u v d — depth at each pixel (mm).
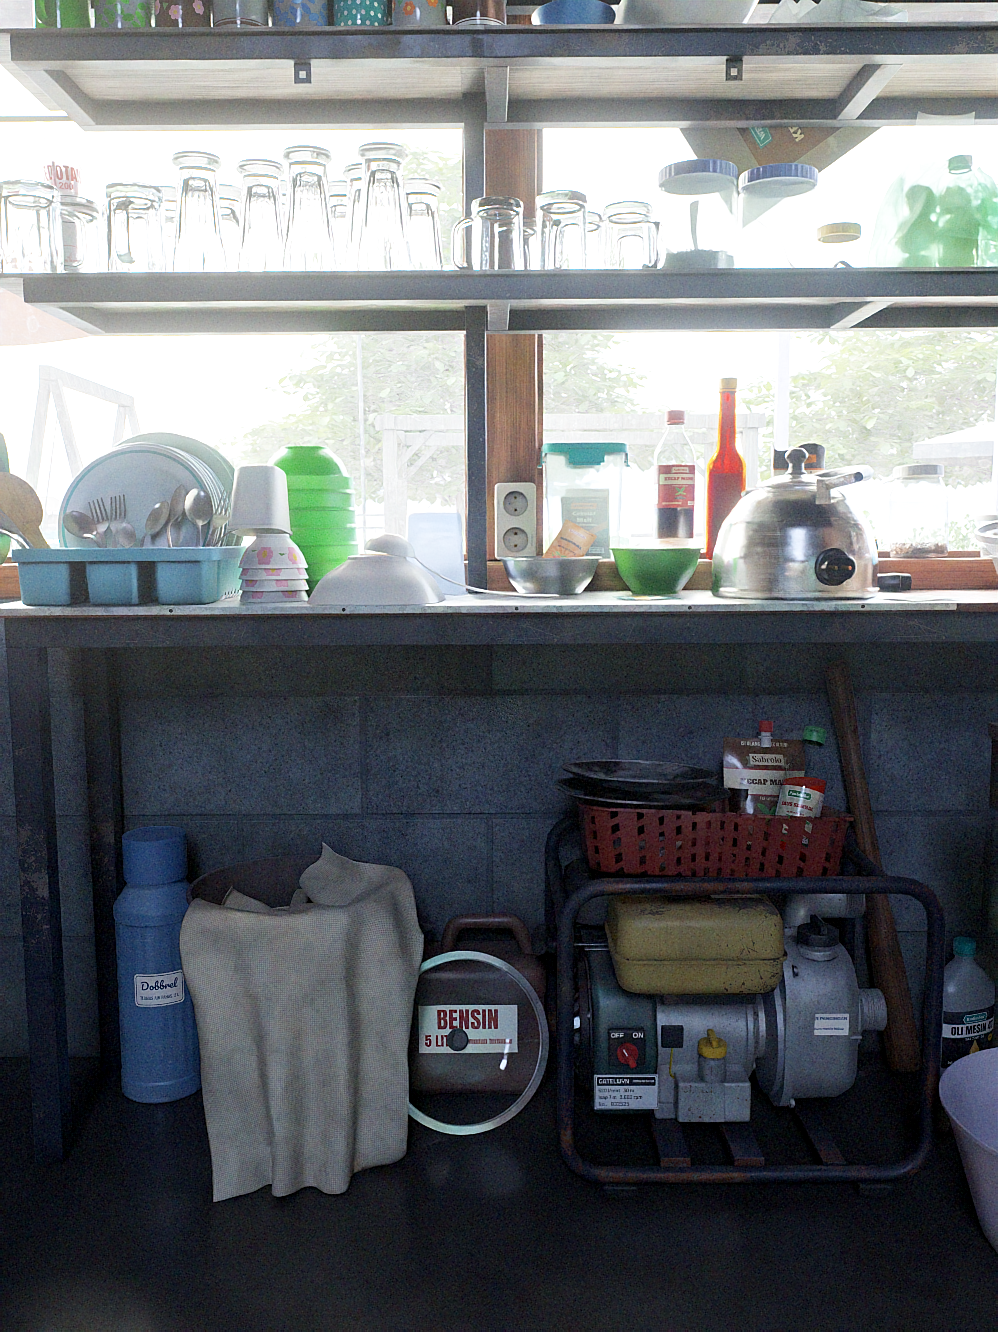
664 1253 1357
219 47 1435
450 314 1696
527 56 1436
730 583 1551
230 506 1669
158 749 1815
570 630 1471
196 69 1541
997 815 1826
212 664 1799
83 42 1434
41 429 7544
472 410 1684
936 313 1695
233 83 1590
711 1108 1528
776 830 1508
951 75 1578
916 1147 1477
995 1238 1332
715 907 1465
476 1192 1484
